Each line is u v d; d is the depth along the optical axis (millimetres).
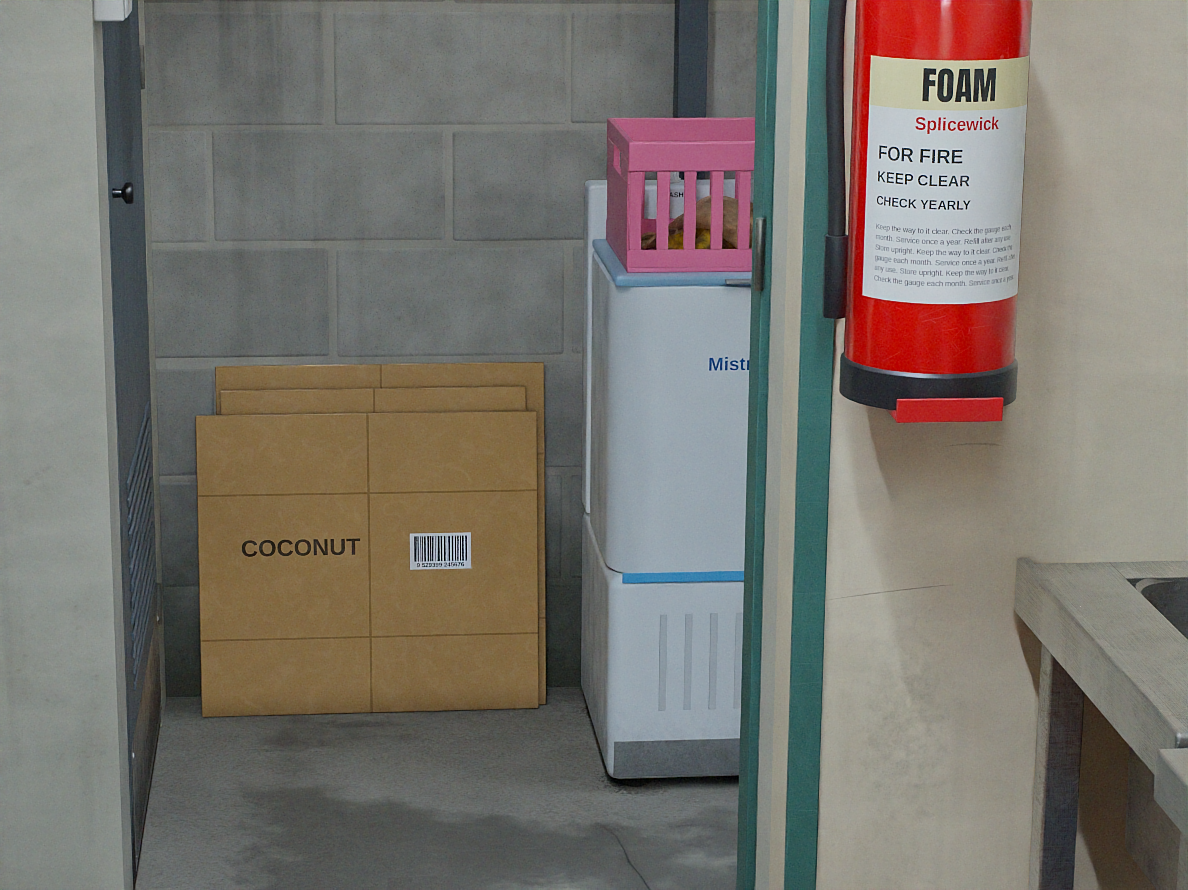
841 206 2210
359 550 4521
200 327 4463
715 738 4198
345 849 3978
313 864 3922
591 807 4150
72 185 3342
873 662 2436
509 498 4538
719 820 4104
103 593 3477
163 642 4570
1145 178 2350
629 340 4038
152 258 4426
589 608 4430
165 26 4335
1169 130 2341
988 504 2410
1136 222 2359
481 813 4122
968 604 2432
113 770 3539
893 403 2210
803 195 2322
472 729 4486
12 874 3560
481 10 4382
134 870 3779
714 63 4445
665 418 4059
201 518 4486
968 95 2141
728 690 4180
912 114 2150
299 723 4506
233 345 4477
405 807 4143
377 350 4505
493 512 4538
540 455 4551
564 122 4443
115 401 3575
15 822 3542
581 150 4458
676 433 4067
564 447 4582
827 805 2466
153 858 3938
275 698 4535
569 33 4407
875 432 2382
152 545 4250
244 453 4481
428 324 4503
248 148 4398
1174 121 2340
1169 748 1967
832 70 2184
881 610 2424
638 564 4118
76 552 3460
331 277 4466
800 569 2398
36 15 3286
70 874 3568
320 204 4434
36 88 3308
